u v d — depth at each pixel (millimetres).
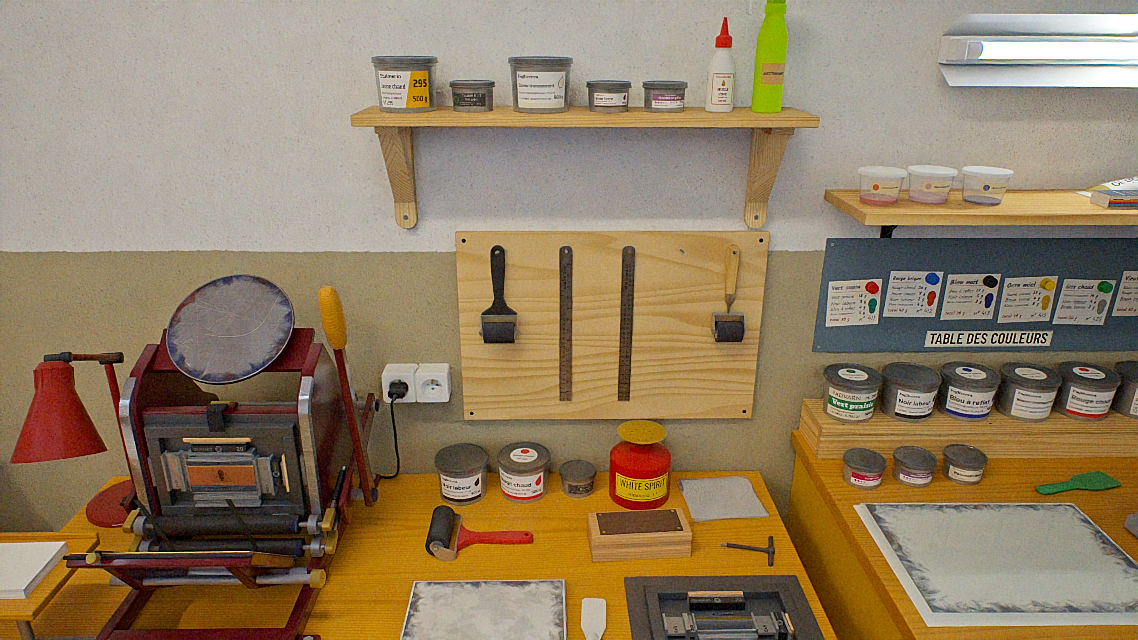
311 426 1254
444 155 1416
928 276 1515
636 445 1528
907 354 1585
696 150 1424
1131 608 1118
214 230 1456
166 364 1296
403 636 1182
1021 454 1524
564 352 1543
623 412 1601
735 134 1415
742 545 1411
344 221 1456
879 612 1220
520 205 1453
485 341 1490
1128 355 1599
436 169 1425
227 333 1292
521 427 1625
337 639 1202
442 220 1460
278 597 1289
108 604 1271
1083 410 1511
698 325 1535
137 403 1244
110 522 1459
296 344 1319
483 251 1468
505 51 1353
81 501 1665
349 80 1364
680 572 1354
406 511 1518
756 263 1490
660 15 1338
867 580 1266
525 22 1336
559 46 1352
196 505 1297
